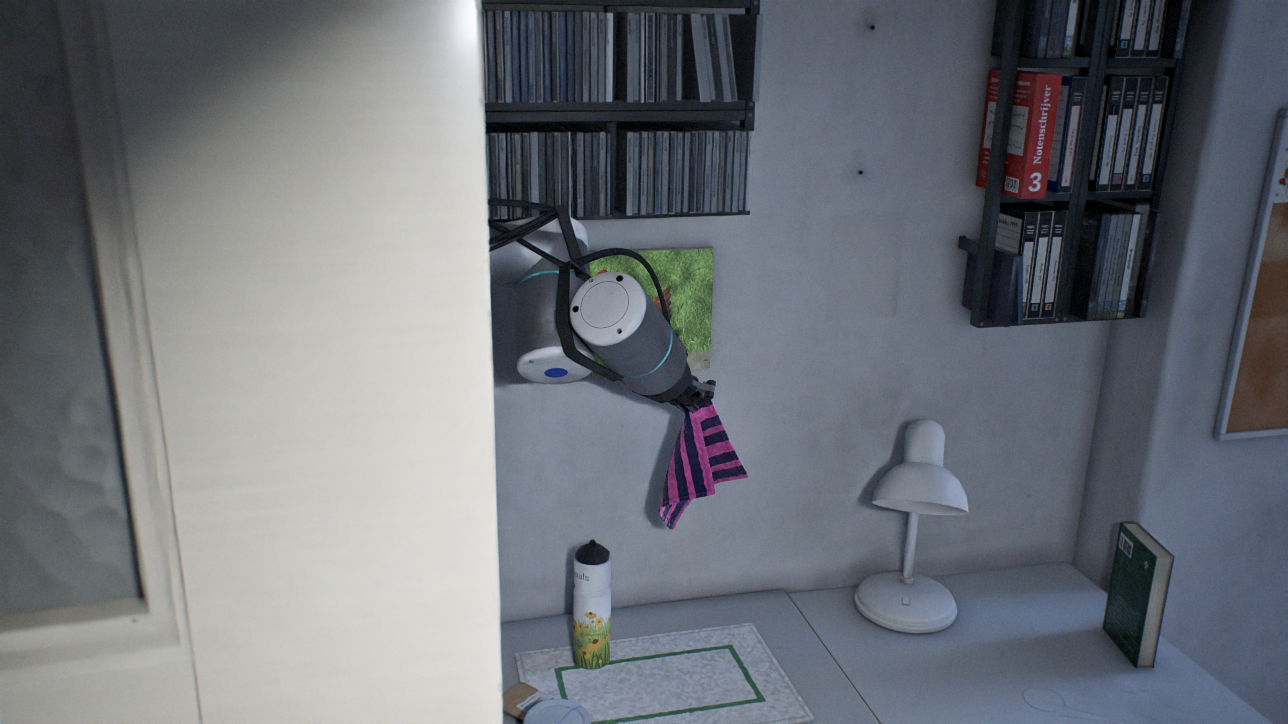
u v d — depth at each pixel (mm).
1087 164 1806
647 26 1502
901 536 2065
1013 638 1876
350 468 381
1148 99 1782
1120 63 1763
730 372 1864
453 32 345
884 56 1754
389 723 418
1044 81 1680
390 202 356
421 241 363
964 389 1996
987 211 1800
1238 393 1939
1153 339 1921
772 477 1952
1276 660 2196
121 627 384
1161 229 1885
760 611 1945
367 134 348
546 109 1560
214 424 363
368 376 372
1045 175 1732
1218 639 2137
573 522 1879
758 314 1843
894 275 1885
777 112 1738
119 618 384
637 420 1848
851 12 1717
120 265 344
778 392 1900
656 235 1752
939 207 1865
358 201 353
